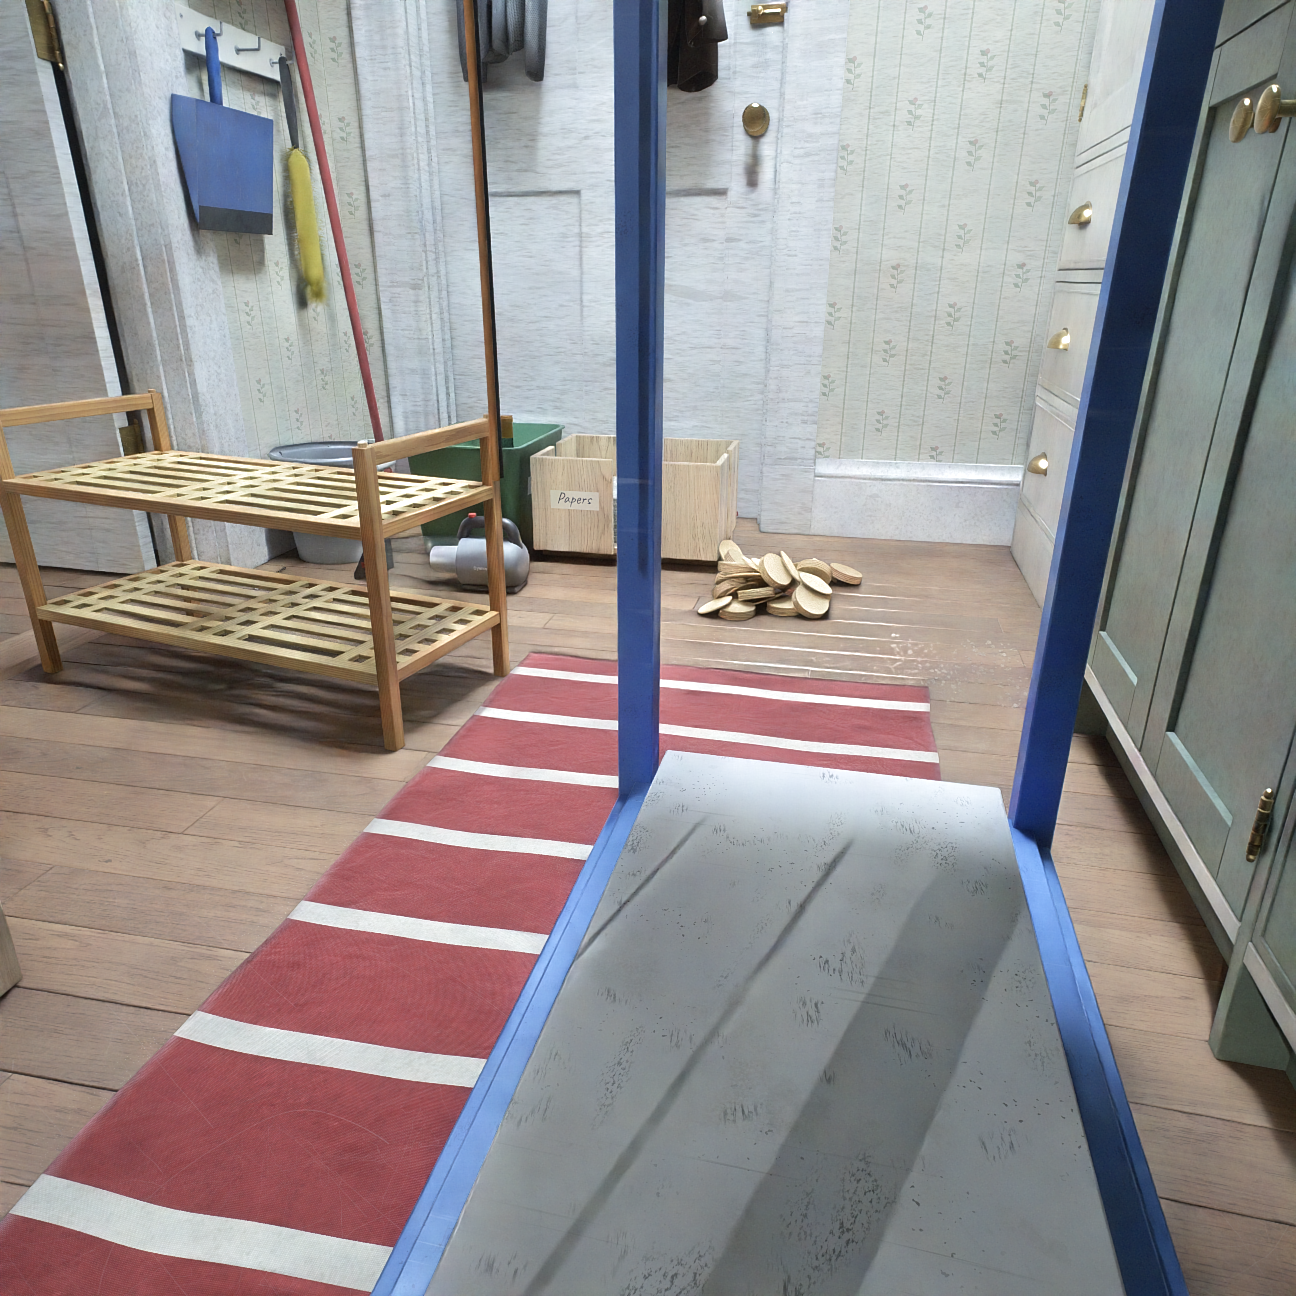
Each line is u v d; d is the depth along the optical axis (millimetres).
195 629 1412
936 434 2236
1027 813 819
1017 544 2139
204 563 1719
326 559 2100
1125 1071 775
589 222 2318
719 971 508
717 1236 370
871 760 1253
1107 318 671
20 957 900
